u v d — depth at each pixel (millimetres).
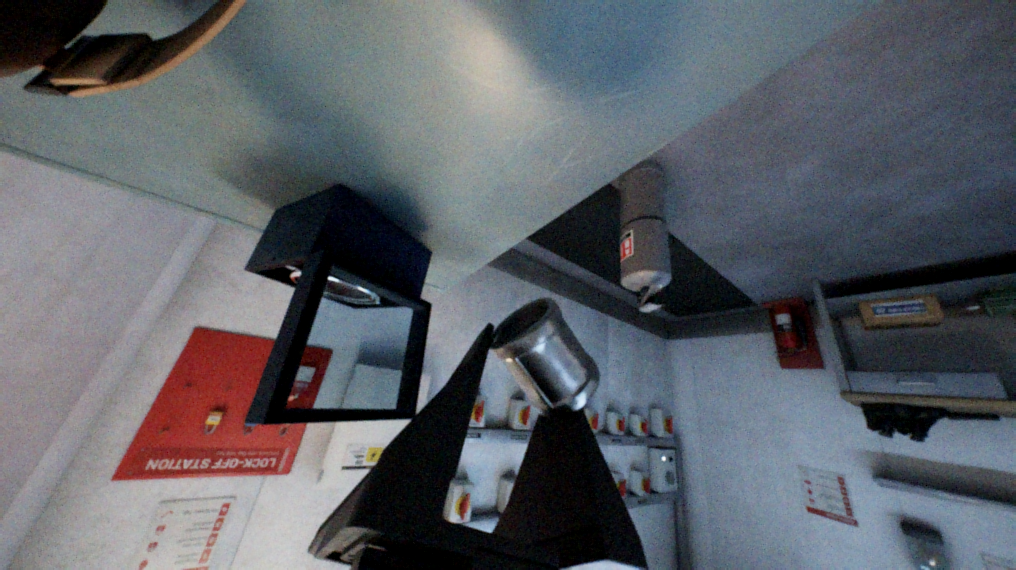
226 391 1085
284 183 202
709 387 2820
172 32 114
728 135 1083
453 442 79
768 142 1088
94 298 751
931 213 1309
